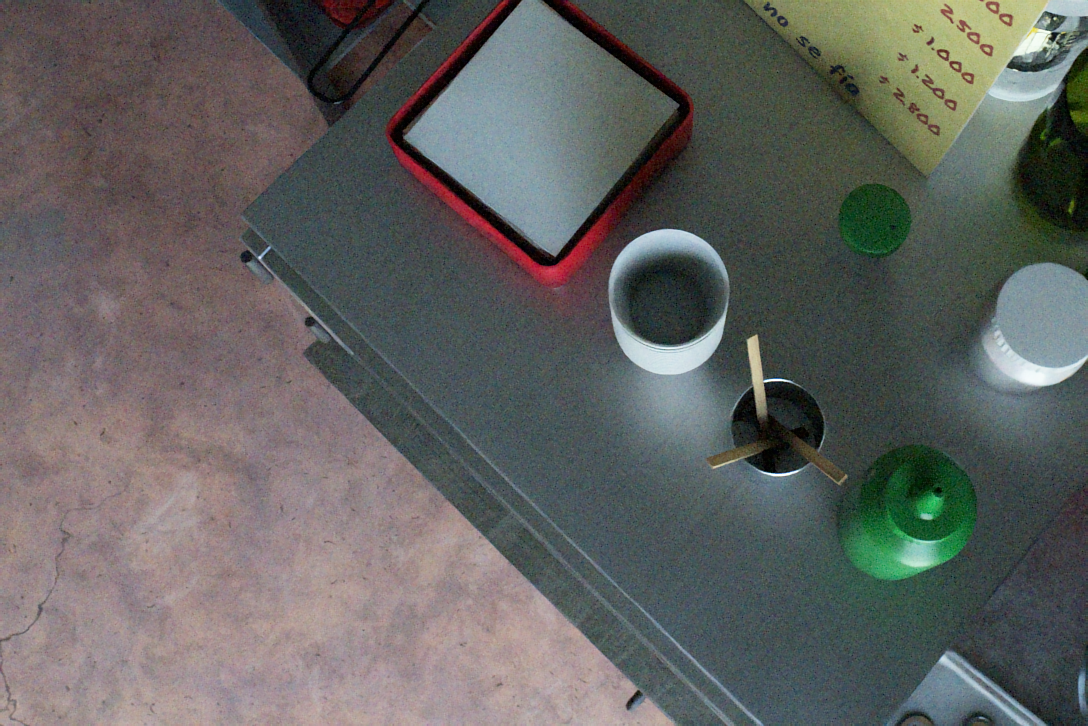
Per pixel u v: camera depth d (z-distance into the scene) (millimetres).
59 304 2214
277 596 2071
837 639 901
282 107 2318
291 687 2030
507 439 944
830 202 996
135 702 2023
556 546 932
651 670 1219
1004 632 1227
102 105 2321
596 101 972
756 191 999
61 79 2336
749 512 928
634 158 958
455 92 975
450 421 948
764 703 889
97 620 2060
